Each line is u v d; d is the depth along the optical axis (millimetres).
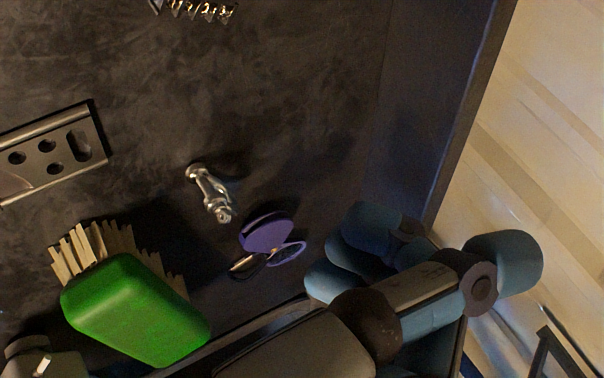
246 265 499
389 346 111
